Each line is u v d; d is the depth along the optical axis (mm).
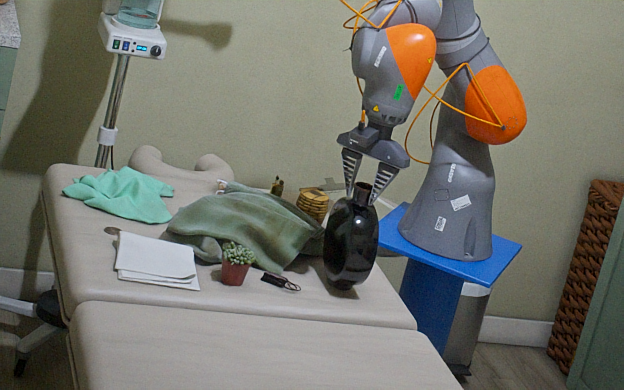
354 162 2705
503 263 3205
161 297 2503
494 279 3093
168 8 3703
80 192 2830
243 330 2439
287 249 2730
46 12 3604
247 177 3910
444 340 3267
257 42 3808
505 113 3067
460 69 3054
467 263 3145
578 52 4131
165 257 2636
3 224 3726
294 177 3955
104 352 2233
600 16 4121
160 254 2640
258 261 2712
